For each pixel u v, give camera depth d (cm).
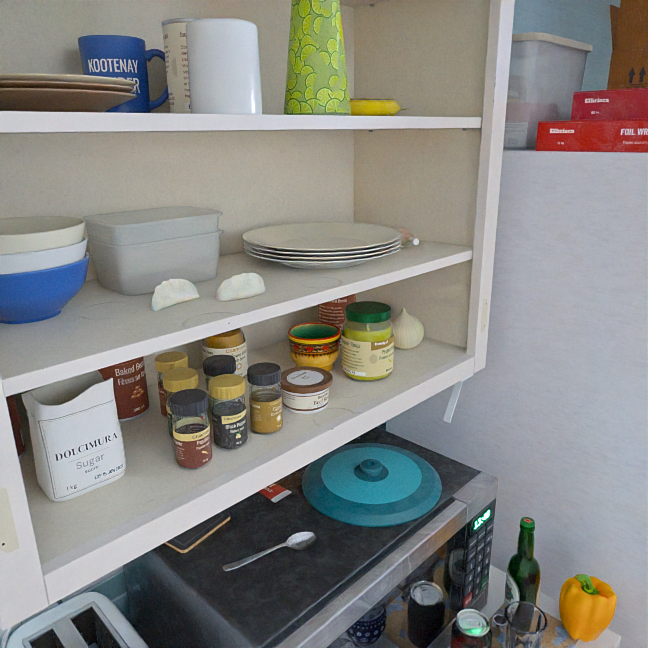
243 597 74.5
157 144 87.4
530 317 108.9
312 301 75.4
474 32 94.1
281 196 106.9
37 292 61.6
